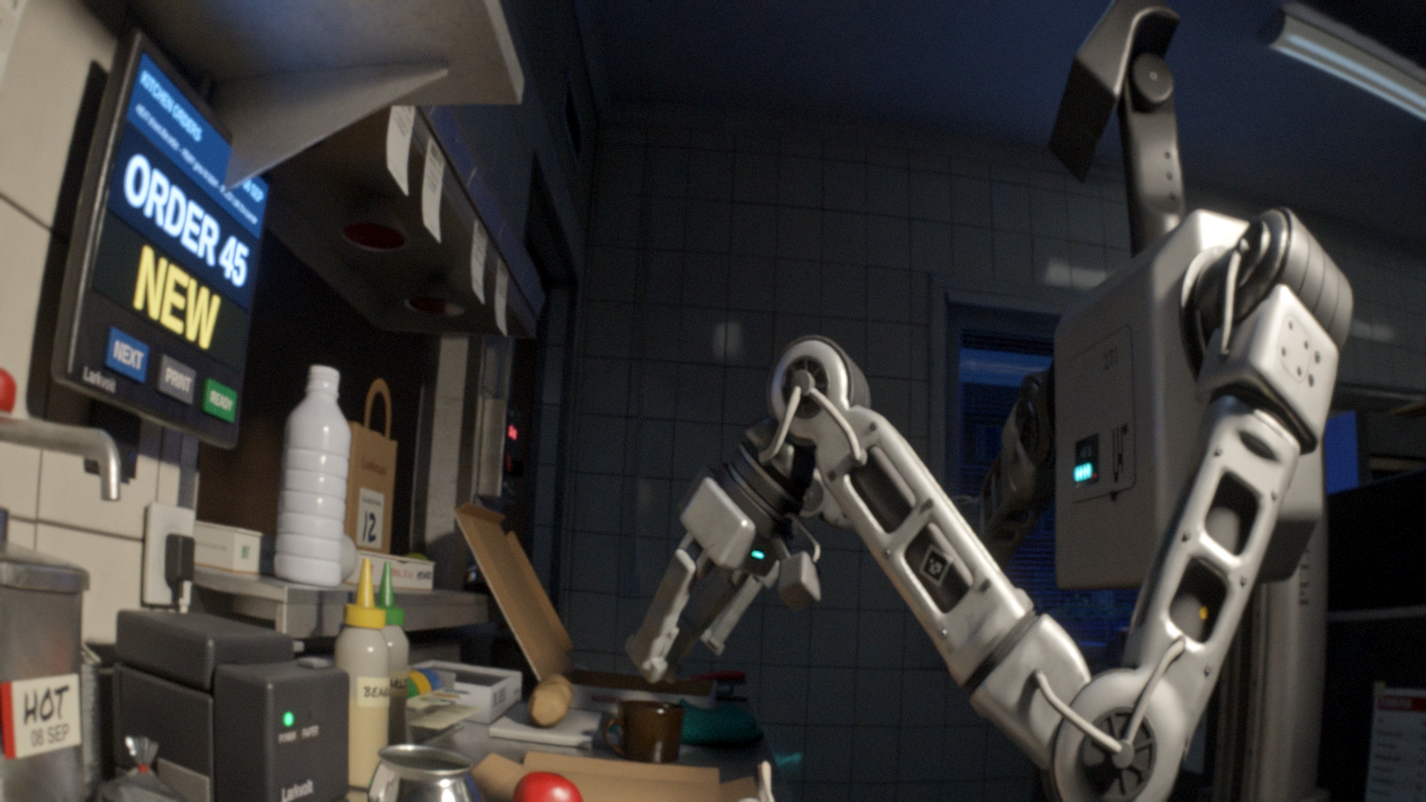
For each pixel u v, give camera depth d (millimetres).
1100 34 757
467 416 2019
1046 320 3762
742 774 1117
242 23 638
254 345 3545
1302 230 529
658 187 3698
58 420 542
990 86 3325
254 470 3463
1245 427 516
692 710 1552
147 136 563
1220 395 553
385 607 895
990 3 2811
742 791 971
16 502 480
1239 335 544
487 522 1879
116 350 542
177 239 632
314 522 918
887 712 3408
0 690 283
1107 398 759
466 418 2019
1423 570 1105
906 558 587
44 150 489
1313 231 3811
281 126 718
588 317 3606
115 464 338
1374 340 3745
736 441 3550
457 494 1992
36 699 312
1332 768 1245
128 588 655
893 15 2966
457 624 1450
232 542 873
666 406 3562
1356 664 1221
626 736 1155
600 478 3511
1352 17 1883
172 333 637
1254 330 525
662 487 3514
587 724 1346
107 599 617
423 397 2022
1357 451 2606
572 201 3211
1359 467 2597
